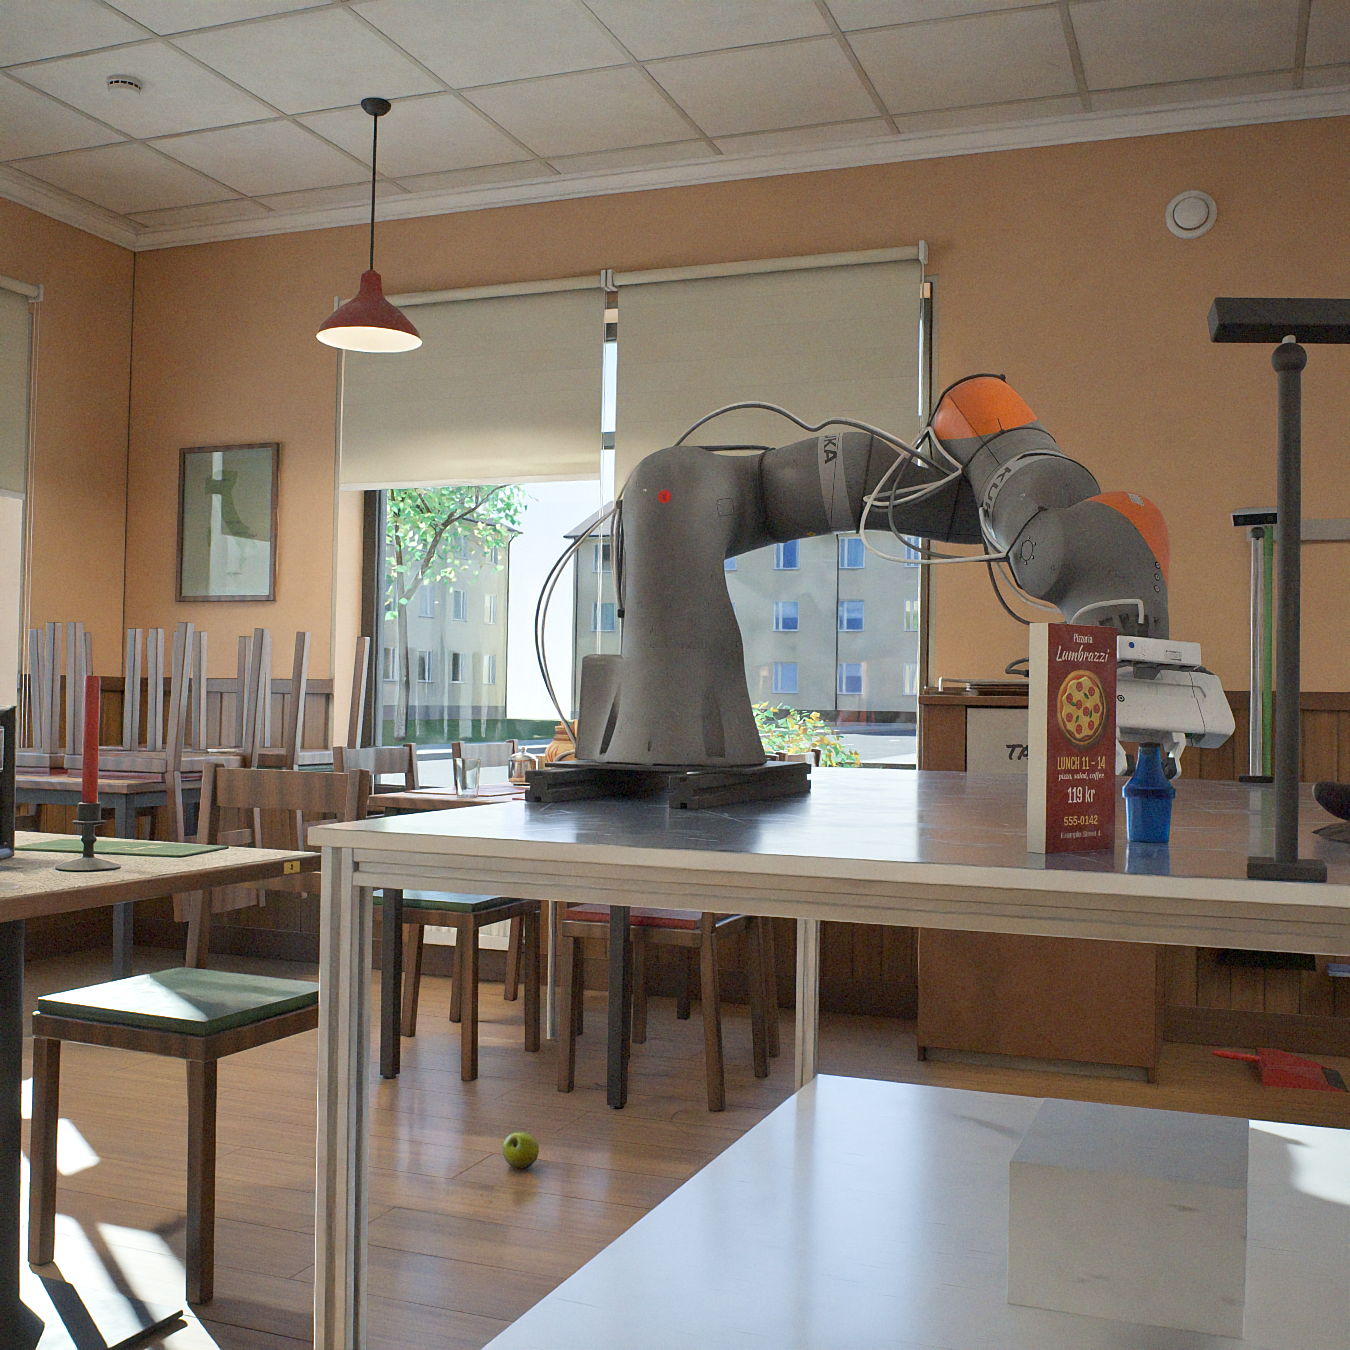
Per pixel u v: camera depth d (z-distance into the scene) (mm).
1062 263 4548
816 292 4793
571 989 3705
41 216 5360
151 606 5750
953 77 4247
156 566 5747
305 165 5045
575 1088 3748
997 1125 2667
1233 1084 3869
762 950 3914
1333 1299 1880
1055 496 1698
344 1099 1461
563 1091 3703
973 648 4615
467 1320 2327
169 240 5745
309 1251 2604
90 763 2115
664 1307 1839
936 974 4066
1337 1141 2581
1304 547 4281
